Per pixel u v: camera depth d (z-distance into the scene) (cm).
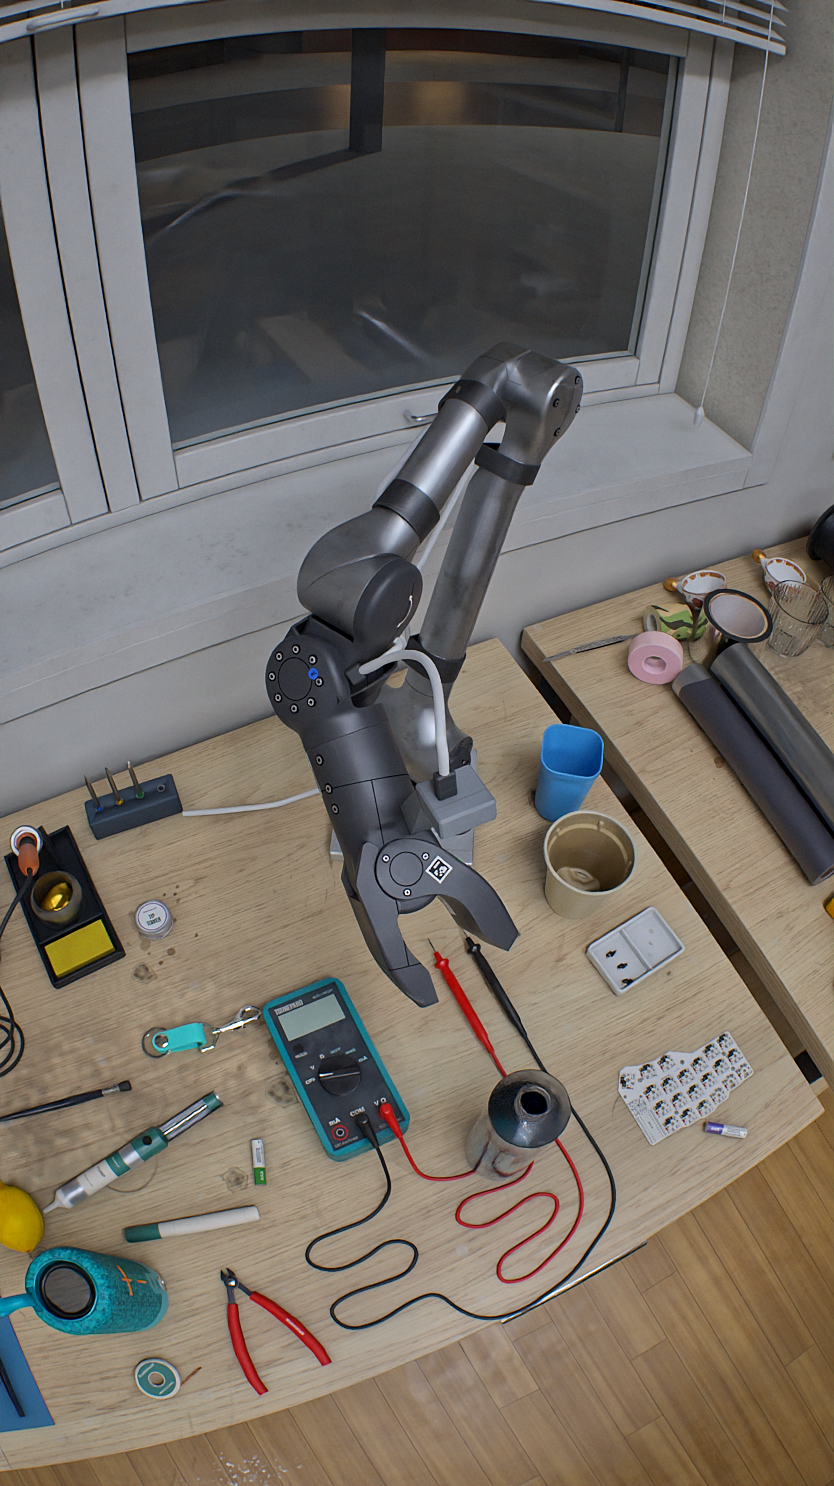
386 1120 67.5
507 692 102.6
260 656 93.0
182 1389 54.8
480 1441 106.6
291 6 51.8
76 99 51.4
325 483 94.9
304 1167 68.9
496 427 103.4
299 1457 104.1
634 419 106.7
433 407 98.1
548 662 106.4
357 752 59.4
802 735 88.6
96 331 71.4
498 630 109.1
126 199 62.1
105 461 83.3
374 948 60.7
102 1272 47.4
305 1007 74.9
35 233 60.4
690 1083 73.3
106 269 66.9
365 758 59.4
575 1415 109.1
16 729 83.4
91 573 85.5
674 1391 110.3
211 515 91.3
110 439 81.6
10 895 84.4
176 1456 102.1
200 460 89.4
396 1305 61.0
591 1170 68.7
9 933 81.7
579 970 81.1
